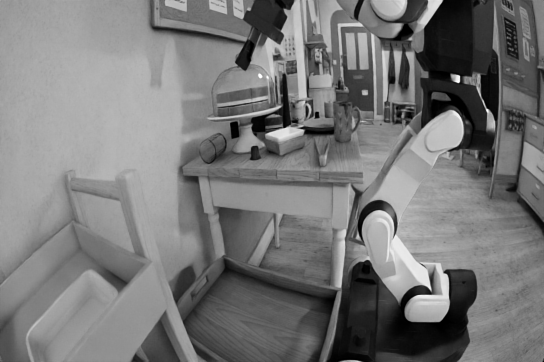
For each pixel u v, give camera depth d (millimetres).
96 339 132
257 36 512
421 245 1279
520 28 741
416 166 532
